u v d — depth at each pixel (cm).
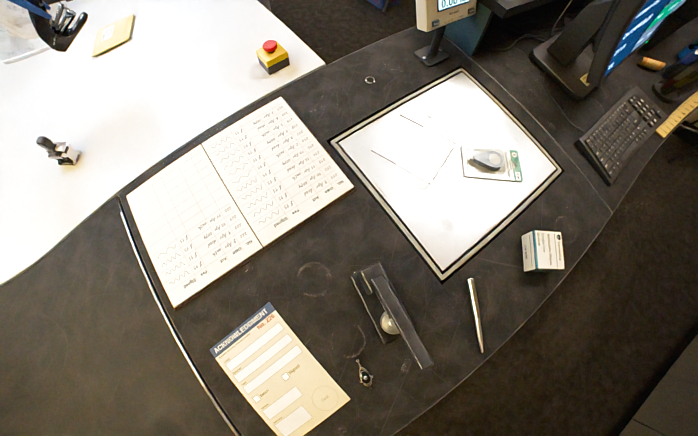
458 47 71.5
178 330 49.0
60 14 53.3
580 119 65.1
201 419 43.8
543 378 127.2
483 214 56.4
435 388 46.3
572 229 55.4
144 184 57.2
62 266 52.0
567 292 141.8
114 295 50.6
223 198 56.1
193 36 88.1
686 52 74.0
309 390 46.2
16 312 48.3
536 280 52.1
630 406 119.9
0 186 70.3
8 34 92.8
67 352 46.1
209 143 60.2
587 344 131.7
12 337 46.7
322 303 51.1
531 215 56.4
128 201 55.9
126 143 74.2
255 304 50.9
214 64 82.9
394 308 41.7
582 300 139.9
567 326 135.7
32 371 44.7
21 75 86.8
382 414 44.9
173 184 57.1
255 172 57.9
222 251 52.8
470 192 57.9
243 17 90.6
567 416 119.5
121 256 53.2
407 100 65.4
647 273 143.7
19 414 42.5
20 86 84.8
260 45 85.2
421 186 58.3
